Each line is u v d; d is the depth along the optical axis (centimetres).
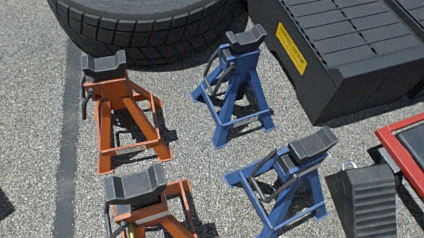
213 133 76.1
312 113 77.3
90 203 65.3
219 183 69.3
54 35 90.5
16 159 69.4
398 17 78.0
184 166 71.0
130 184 37.7
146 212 42.4
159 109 78.8
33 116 75.6
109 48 78.6
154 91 81.8
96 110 69.6
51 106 77.4
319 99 72.6
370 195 60.6
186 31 77.2
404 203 69.5
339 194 65.2
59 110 76.9
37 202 64.7
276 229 58.1
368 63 64.3
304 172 50.6
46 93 79.4
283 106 81.8
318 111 74.4
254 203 61.9
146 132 64.5
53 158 70.1
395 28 75.6
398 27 75.9
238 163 72.2
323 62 68.0
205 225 64.3
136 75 84.3
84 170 69.0
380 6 79.9
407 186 71.8
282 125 78.6
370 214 61.2
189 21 75.2
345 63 67.1
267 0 84.8
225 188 68.8
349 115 81.6
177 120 77.5
